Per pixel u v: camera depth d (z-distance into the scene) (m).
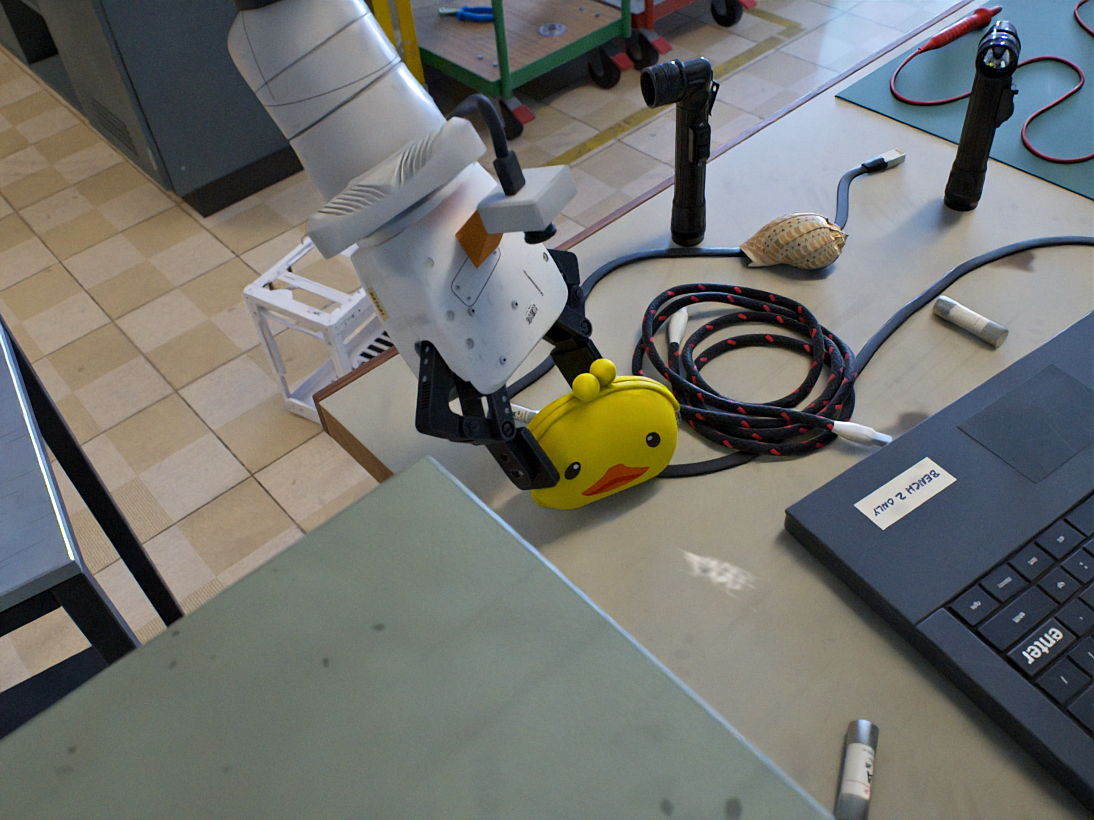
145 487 1.732
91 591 0.678
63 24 2.144
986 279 0.715
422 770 0.282
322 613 0.322
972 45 0.957
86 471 1.023
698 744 0.281
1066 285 0.703
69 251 2.271
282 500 1.684
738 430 0.621
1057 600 0.505
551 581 0.323
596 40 2.436
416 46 2.409
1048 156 0.808
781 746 0.484
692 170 0.724
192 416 1.848
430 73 2.736
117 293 2.140
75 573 0.661
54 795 0.285
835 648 0.519
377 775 0.282
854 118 0.883
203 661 0.314
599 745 0.283
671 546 0.573
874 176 0.818
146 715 0.302
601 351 0.696
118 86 2.053
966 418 0.595
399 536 0.342
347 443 0.682
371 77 0.459
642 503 0.597
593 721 0.288
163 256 2.223
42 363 1.995
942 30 0.983
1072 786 0.446
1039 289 0.703
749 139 0.874
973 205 0.770
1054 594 0.507
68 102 2.600
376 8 2.281
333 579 0.332
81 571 0.666
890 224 0.770
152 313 2.080
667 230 0.790
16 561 0.656
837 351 0.652
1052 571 0.517
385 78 0.463
